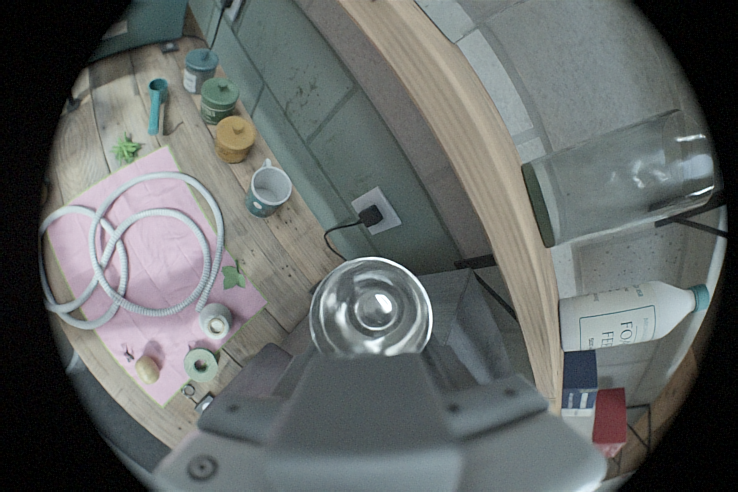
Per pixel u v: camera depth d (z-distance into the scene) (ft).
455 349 0.652
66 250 0.403
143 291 0.755
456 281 0.846
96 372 0.393
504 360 0.987
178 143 1.025
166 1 0.517
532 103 0.647
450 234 1.232
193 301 0.945
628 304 0.435
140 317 0.706
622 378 0.948
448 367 0.298
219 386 0.915
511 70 0.615
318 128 1.282
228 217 1.236
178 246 0.962
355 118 1.110
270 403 0.174
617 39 0.295
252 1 0.839
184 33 0.983
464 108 0.239
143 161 0.835
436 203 1.168
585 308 0.560
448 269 1.389
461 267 1.230
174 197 0.983
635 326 0.392
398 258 1.587
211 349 0.959
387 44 0.231
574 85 0.507
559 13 0.370
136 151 0.793
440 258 1.373
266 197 1.441
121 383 0.493
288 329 1.351
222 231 1.157
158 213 0.871
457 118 0.252
